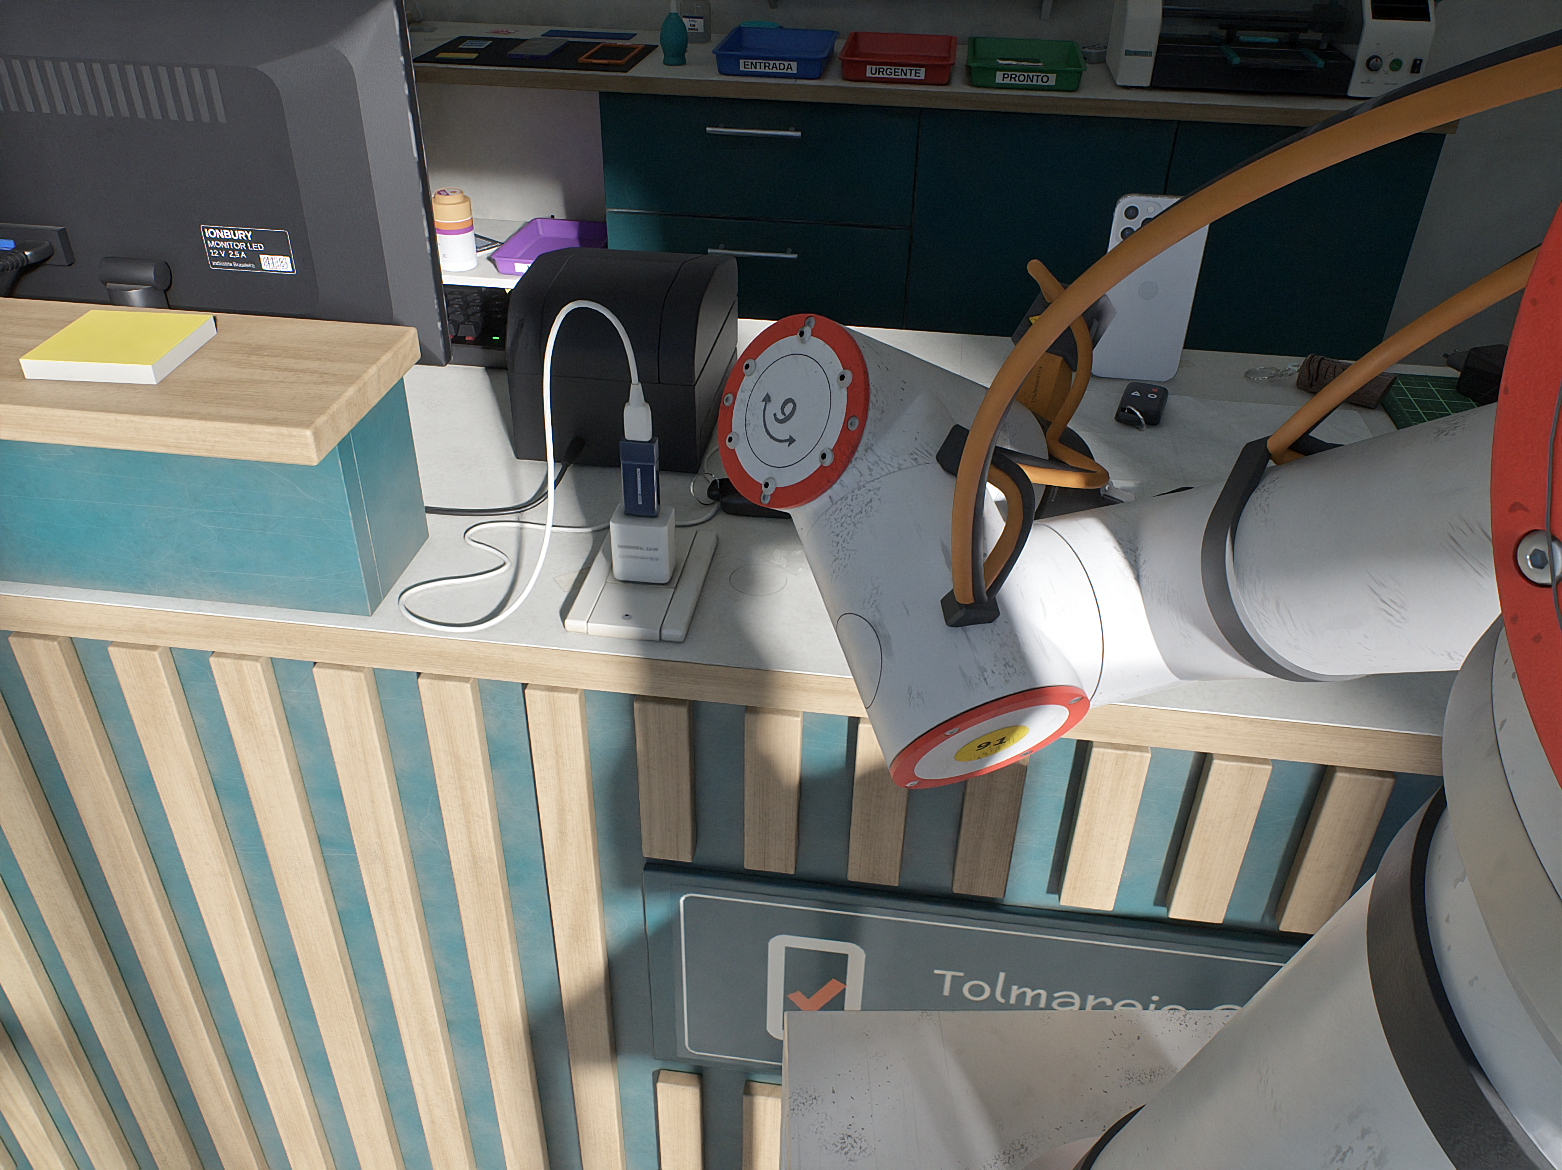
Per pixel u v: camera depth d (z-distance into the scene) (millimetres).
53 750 897
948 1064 683
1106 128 2108
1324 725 691
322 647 761
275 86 832
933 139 2156
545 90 2602
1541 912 134
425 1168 1145
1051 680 433
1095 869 800
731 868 868
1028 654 435
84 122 865
